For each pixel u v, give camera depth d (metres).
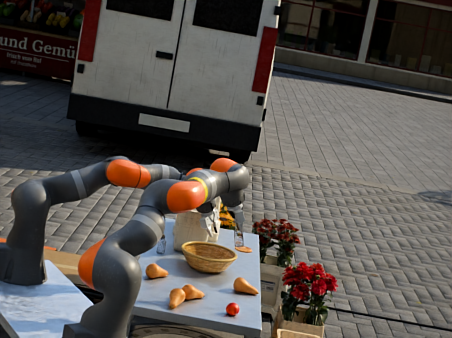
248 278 4.235
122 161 3.926
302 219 7.934
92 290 4.735
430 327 5.624
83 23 8.752
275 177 9.664
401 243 7.721
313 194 9.121
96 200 7.241
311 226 7.729
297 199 8.733
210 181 3.525
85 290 4.735
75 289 3.930
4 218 6.267
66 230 6.260
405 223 8.557
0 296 3.687
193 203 3.355
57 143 9.290
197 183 3.415
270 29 8.807
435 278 6.798
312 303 4.497
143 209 3.293
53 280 3.991
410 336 5.391
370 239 7.652
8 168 7.781
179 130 8.926
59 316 3.592
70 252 5.798
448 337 5.504
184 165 9.382
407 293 6.273
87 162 8.636
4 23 14.044
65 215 6.633
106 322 3.112
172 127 8.918
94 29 8.767
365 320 5.531
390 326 5.510
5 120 10.064
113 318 3.112
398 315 5.750
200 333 4.820
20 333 3.358
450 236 8.360
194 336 4.762
